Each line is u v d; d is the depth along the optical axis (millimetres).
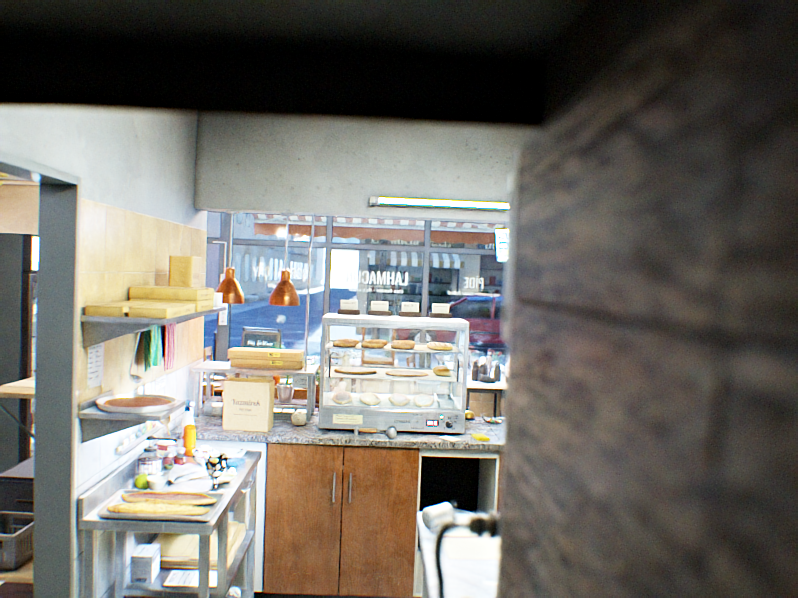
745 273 356
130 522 2549
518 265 948
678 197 443
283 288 4107
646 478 475
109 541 2887
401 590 3744
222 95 830
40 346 2459
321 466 3709
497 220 4088
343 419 3867
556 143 764
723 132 386
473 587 1987
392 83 835
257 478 3723
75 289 2458
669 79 463
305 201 4055
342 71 833
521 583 844
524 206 924
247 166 4040
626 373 523
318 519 3719
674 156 451
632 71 534
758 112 348
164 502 2689
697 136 418
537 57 824
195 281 3380
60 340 2460
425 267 9052
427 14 703
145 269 3227
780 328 322
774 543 319
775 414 324
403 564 3739
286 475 3706
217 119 4026
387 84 835
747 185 357
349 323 3853
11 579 2609
